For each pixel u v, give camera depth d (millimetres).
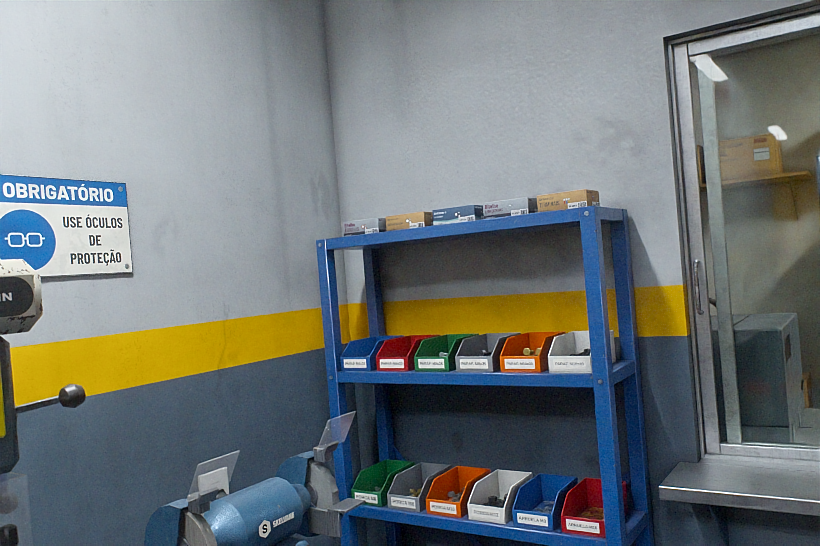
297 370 1990
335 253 2165
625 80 1704
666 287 1675
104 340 1502
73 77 1484
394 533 2081
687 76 1675
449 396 2014
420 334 2058
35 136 1407
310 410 2024
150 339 1597
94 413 1472
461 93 1948
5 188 1347
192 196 1723
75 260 1455
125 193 1563
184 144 1713
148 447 1574
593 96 1748
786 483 1461
